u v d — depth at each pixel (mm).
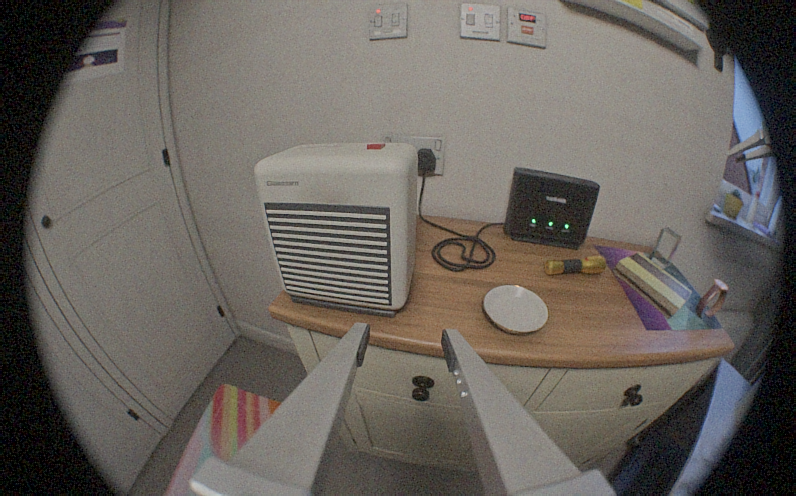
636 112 397
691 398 405
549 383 334
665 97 346
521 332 299
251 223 818
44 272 234
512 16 372
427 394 360
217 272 1026
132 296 604
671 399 312
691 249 490
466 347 122
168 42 504
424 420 487
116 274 535
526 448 54
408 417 493
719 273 476
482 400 79
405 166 253
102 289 472
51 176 236
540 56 411
